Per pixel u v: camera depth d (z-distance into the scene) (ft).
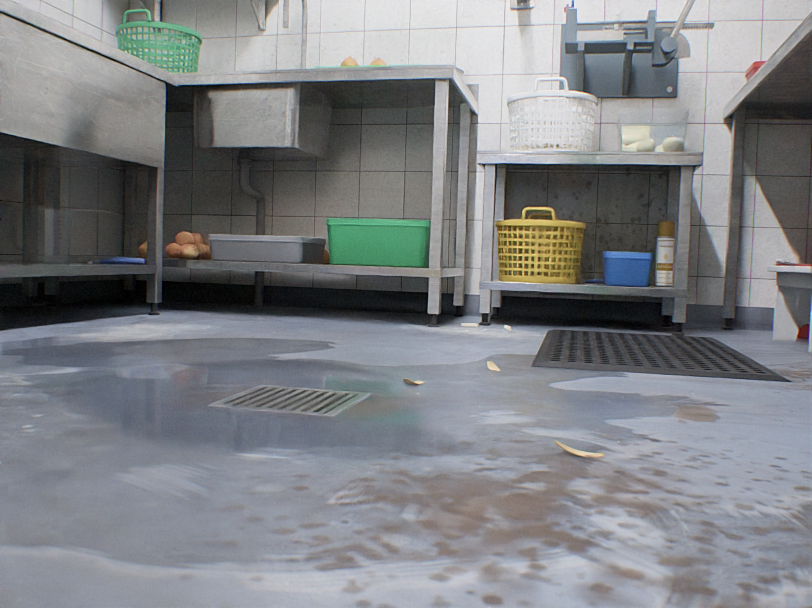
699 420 3.732
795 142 9.291
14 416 3.323
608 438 3.308
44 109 6.617
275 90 8.880
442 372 5.097
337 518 2.191
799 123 9.268
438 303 8.404
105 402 3.709
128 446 2.900
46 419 3.293
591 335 7.723
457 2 10.177
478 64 10.156
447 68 8.151
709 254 9.601
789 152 9.314
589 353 6.205
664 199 9.694
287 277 10.948
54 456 2.715
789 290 8.083
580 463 2.880
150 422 3.317
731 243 9.303
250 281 11.086
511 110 9.105
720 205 9.539
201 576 1.758
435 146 8.321
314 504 2.307
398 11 10.371
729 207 9.313
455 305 10.393
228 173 11.080
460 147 10.025
